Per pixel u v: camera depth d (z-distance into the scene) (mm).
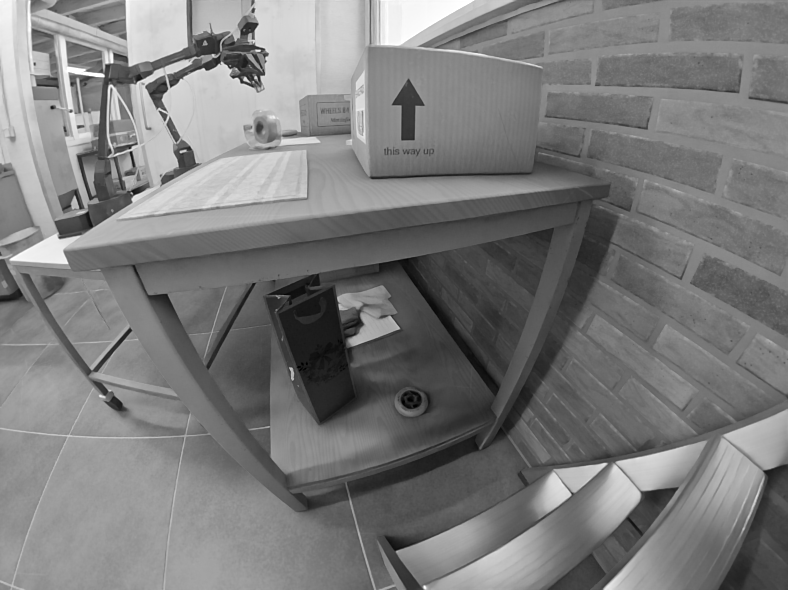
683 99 226
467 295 827
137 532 288
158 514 349
